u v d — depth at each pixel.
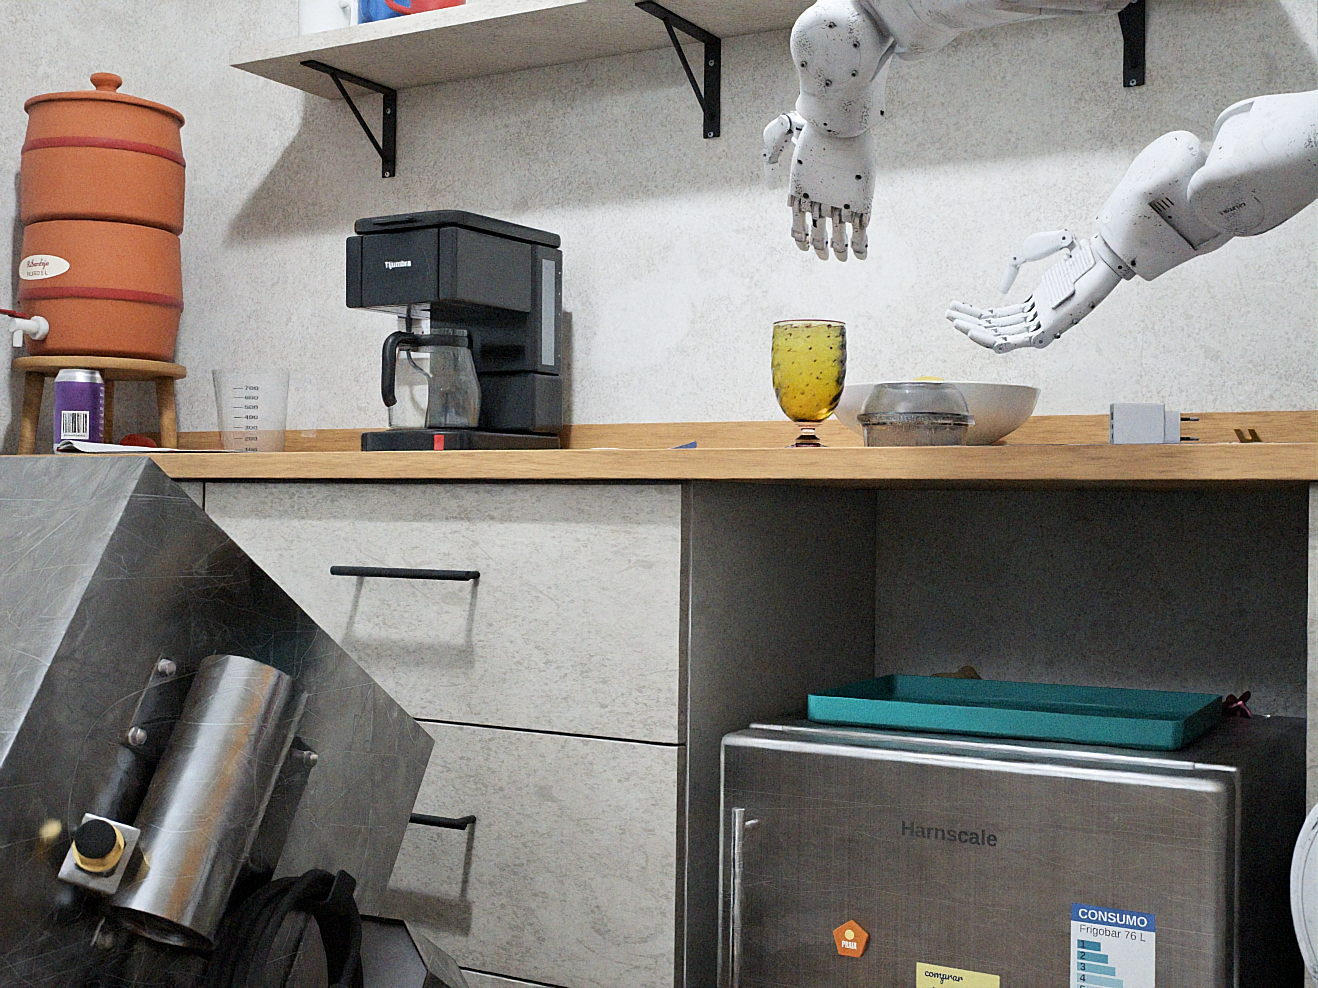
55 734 1.106
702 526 1.622
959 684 1.772
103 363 2.295
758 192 2.112
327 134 2.500
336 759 1.409
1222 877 1.299
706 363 2.147
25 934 1.082
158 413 2.428
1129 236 1.454
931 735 1.507
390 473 1.753
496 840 1.695
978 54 1.961
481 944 1.702
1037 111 1.921
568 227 2.265
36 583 1.152
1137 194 1.439
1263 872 1.443
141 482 1.181
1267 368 1.782
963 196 1.967
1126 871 1.334
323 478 1.807
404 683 1.762
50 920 1.103
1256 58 1.794
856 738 1.529
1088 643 1.878
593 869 1.632
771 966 1.499
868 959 1.450
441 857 1.731
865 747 1.462
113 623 1.156
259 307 2.567
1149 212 1.438
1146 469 1.337
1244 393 1.794
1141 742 1.430
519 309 2.080
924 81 1.996
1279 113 1.338
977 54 1.961
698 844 1.619
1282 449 1.282
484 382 2.144
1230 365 1.802
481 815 1.705
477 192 2.348
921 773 1.427
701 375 2.150
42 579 1.152
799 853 1.487
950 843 1.412
